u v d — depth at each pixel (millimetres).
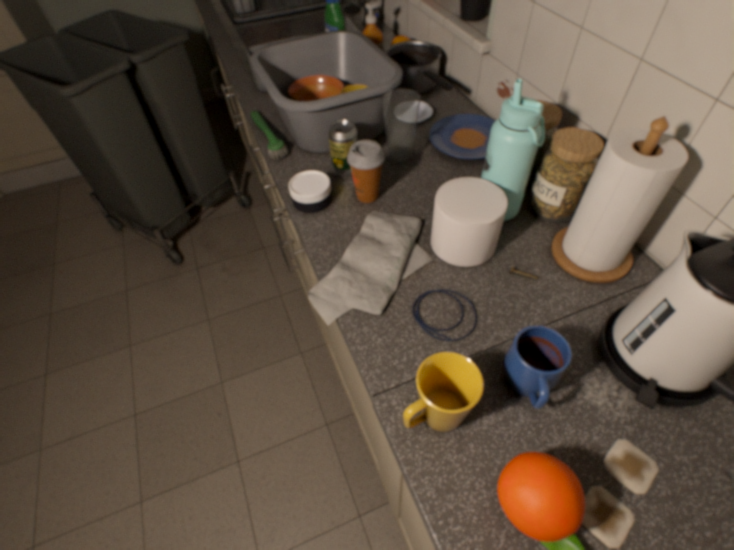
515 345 612
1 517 1406
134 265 2093
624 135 670
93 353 1787
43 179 2501
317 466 1477
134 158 1714
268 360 1742
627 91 761
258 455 1506
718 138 647
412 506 863
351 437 1536
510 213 880
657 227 794
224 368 1725
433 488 580
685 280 539
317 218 924
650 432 618
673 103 692
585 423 629
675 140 658
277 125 1161
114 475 1478
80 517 1399
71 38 1675
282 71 1173
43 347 1813
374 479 1445
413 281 806
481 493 574
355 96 956
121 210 1990
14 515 1409
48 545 1351
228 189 2238
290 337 1807
